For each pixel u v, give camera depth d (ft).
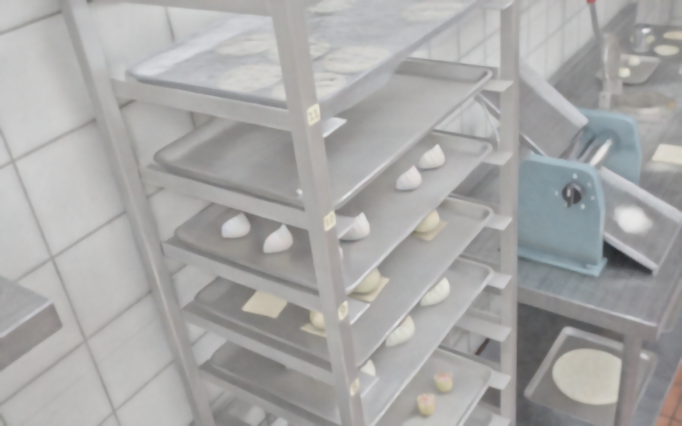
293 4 2.260
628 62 8.789
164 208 3.776
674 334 7.725
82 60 3.059
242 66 3.197
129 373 3.836
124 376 3.812
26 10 2.922
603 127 5.952
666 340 7.665
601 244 5.516
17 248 3.129
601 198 5.297
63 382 3.494
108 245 3.530
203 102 2.851
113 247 3.558
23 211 3.113
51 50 3.051
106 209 3.472
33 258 3.205
